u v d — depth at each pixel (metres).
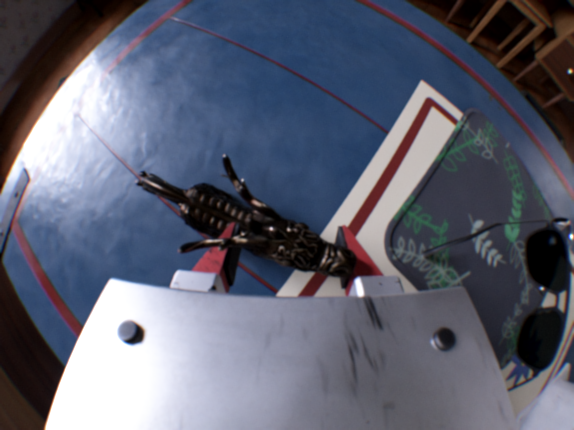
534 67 0.668
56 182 0.159
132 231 0.154
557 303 0.107
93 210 0.156
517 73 0.857
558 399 0.097
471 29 0.890
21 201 0.156
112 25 0.857
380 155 0.164
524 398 0.128
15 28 0.546
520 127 0.175
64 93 0.176
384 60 0.179
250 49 0.179
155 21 0.189
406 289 0.150
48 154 0.164
